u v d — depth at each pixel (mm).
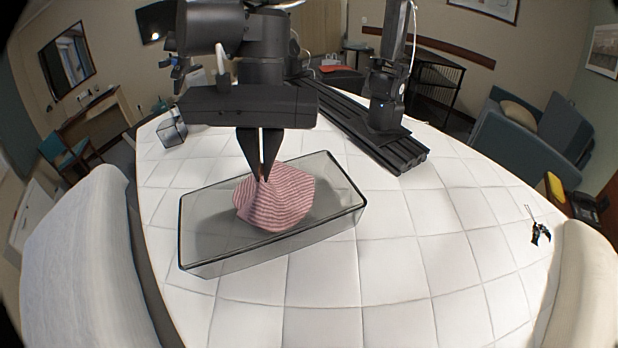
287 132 568
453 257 289
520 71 1157
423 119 1760
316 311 246
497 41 1180
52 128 913
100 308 216
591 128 372
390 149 448
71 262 262
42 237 259
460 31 1424
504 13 920
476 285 245
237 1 113
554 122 811
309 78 816
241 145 230
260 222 252
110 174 638
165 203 383
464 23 1331
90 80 1194
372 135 472
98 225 399
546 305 165
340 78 1547
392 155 426
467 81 1713
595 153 380
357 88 1670
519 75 1189
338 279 281
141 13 1236
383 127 470
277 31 152
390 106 428
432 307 234
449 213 357
